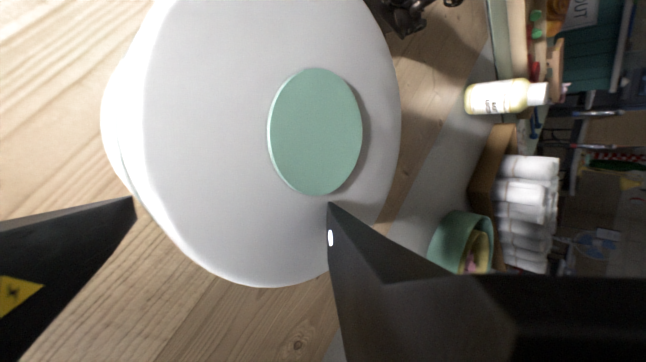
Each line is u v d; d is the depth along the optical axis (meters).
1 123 0.112
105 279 0.144
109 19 0.131
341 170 0.100
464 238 0.417
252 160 0.075
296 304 0.245
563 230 5.679
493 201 0.560
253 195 0.077
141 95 0.056
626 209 5.112
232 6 0.066
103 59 0.132
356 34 0.097
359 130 0.104
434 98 0.377
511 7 0.544
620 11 1.694
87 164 0.133
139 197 0.078
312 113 0.087
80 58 0.126
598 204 5.372
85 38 0.126
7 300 0.061
